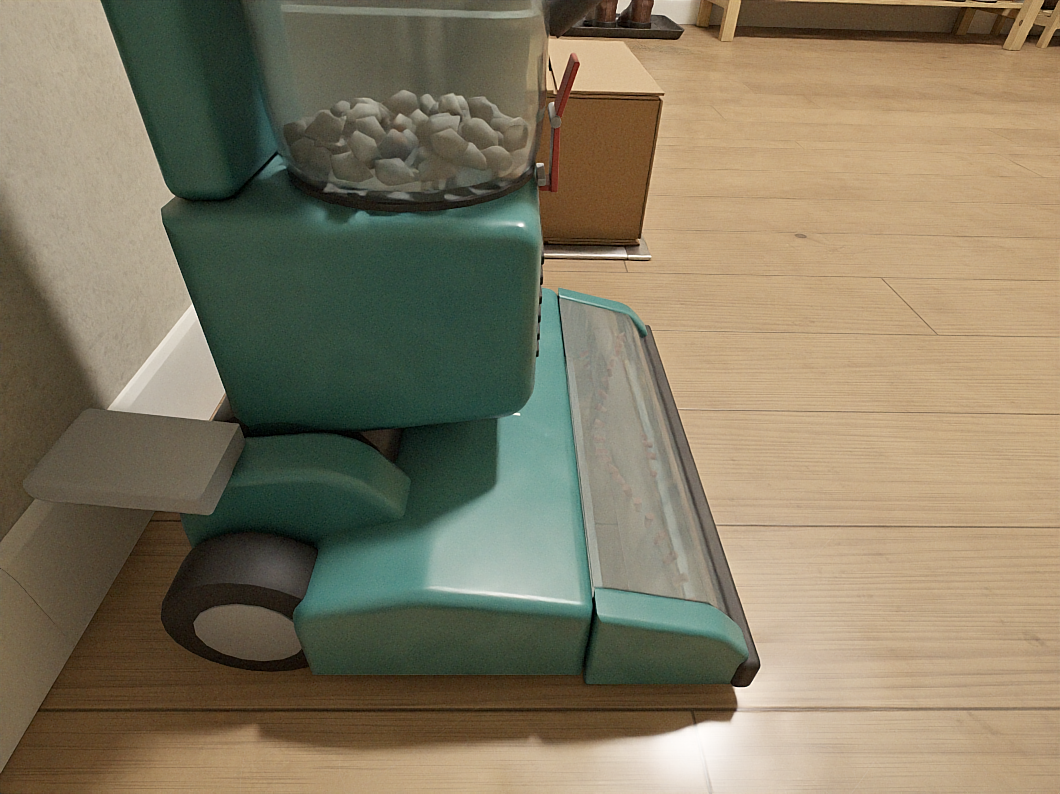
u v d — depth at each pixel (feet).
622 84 2.216
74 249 1.149
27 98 1.032
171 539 1.326
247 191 0.887
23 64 1.022
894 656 1.164
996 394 1.820
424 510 1.031
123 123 1.289
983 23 7.671
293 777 0.974
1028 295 2.313
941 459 1.594
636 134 2.226
